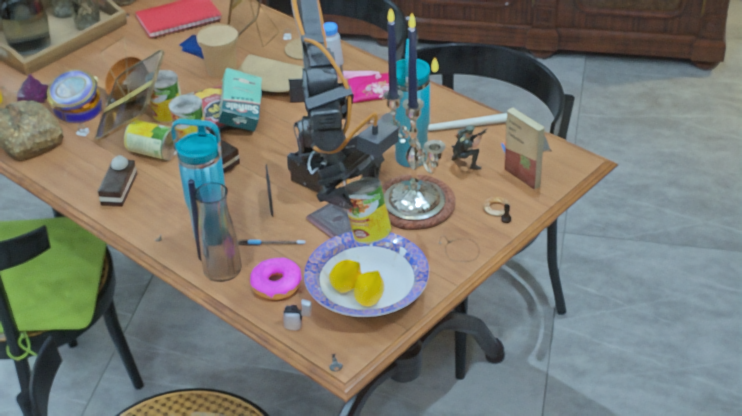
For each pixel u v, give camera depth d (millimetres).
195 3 3318
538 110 4190
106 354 3374
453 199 2613
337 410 3178
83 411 3218
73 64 3128
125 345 3156
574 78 4332
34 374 2278
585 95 4247
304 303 2299
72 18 3290
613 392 3189
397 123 2659
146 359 3352
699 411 3130
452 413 3154
